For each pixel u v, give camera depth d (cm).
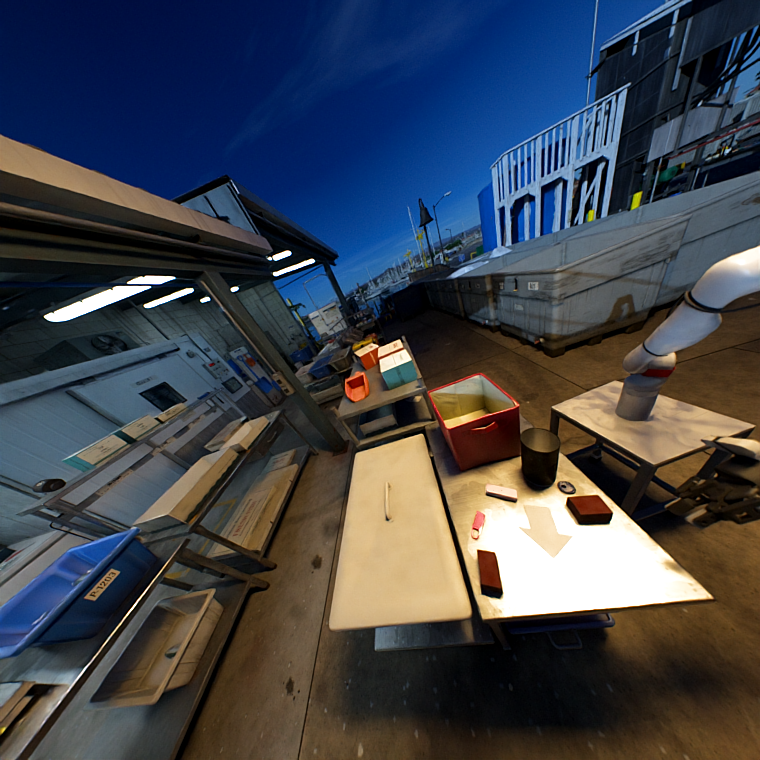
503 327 323.6
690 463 113.6
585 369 202.8
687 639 74.3
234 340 652.8
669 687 68.9
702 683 67.4
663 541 94.9
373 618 56.9
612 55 501.9
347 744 84.2
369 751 81.0
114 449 130.7
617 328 215.1
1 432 178.2
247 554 143.3
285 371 191.9
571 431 156.1
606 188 518.9
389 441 148.8
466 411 96.9
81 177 82.3
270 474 226.9
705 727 62.3
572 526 54.2
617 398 91.5
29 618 94.6
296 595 138.2
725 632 72.6
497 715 76.7
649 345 61.5
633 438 75.7
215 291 150.5
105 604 88.5
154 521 118.3
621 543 48.3
